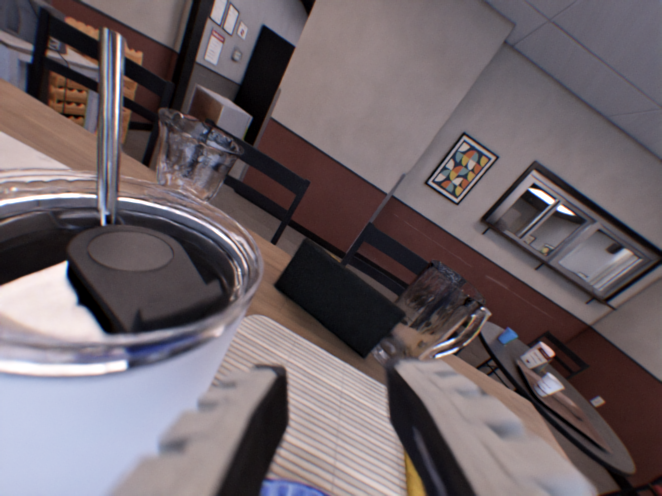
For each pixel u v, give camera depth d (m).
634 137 2.533
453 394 0.063
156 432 0.098
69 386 0.062
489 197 2.952
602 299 3.223
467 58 2.291
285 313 0.317
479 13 2.166
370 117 2.579
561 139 2.642
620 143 2.584
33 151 0.293
